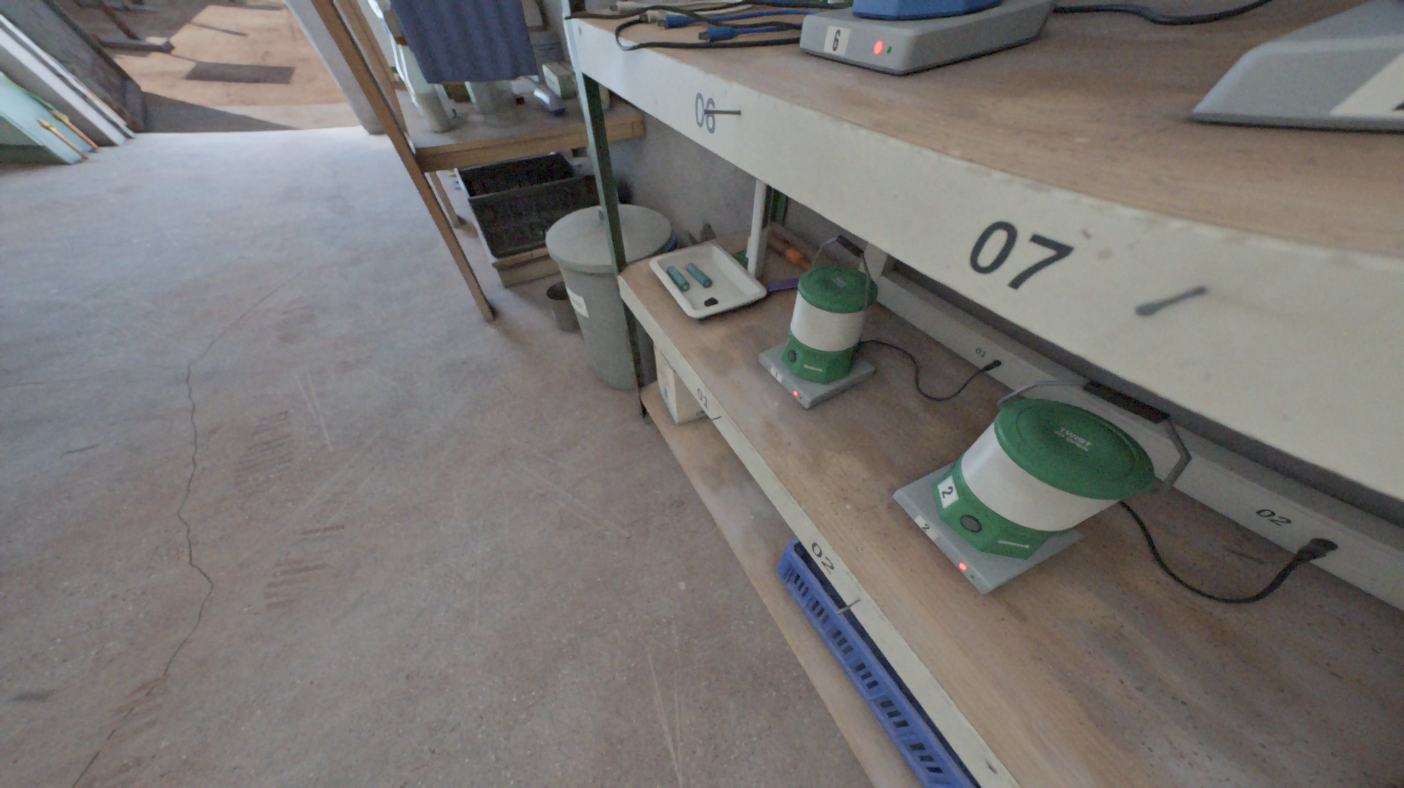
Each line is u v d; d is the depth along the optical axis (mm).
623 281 762
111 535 948
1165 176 157
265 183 2214
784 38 364
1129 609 383
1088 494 303
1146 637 370
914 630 370
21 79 2256
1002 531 369
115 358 1322
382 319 1446
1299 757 330
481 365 1277
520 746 675
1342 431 130
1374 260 118
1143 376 156
